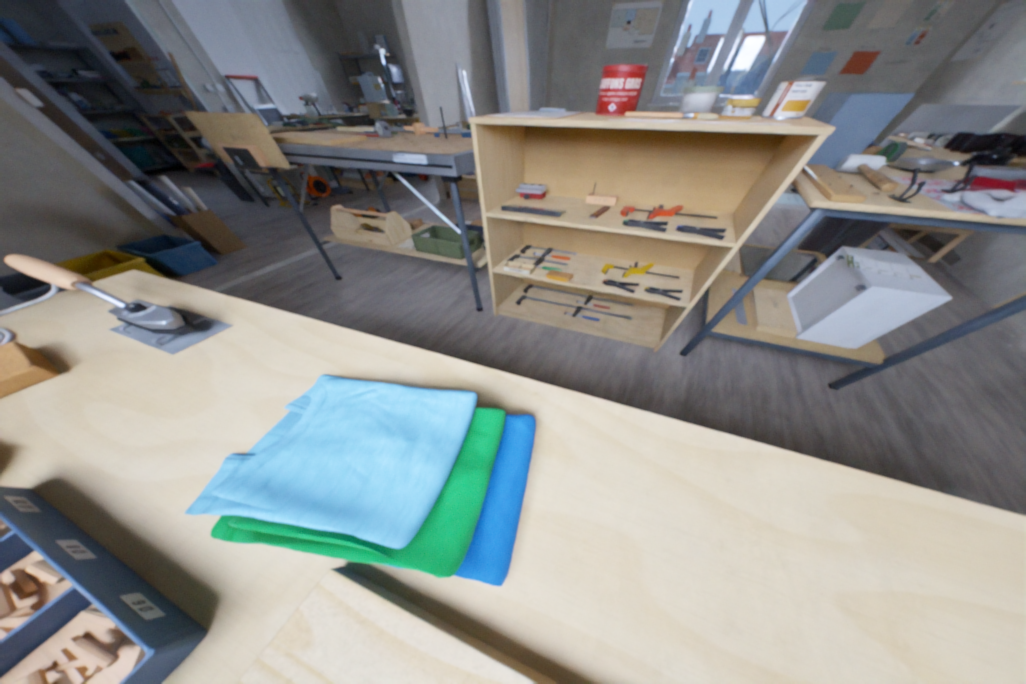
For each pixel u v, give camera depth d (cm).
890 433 107.0
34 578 19.4
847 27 309.6
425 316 162.7
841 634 17.8
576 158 111.0
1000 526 22.2
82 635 17.2
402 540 18.4
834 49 323.7
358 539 19.3
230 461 25.6
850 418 111.9
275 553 21.0
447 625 17.8
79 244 179.4
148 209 197.6
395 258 218.4
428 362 35.6
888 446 103.2
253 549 21.2
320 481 22.5
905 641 17.6
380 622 17.1
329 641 16.5
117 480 24.9
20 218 159.5
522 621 18.3
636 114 81.2
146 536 21.8
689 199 109.2
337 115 371.0
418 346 143.7
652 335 139.4
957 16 284.1
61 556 18.6
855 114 87.0
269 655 16.1
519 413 30.0
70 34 345.1
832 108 92.6
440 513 21.0
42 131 155.0
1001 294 165.4
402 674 15.6
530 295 166.6
